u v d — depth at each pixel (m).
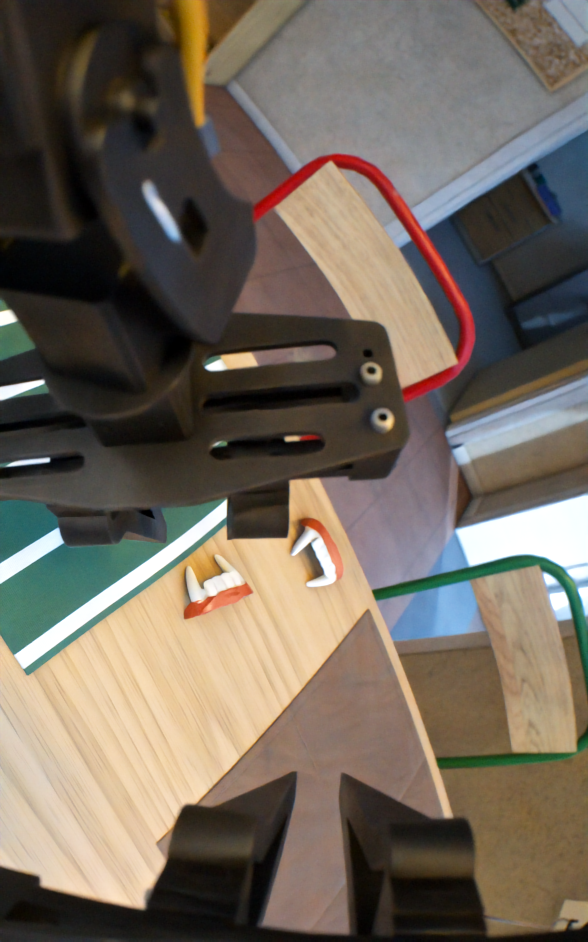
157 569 0.379
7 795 0.304
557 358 1.882
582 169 2.614
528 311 3.195
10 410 0.186
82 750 0.329
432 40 1.399
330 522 0.479
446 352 0.650
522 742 0.707
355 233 0.676
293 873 0.375
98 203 0.067
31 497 0.172
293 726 0.404
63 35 0.053
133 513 0.228
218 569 0.406
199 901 0.099
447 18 1.294
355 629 0.462
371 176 0.608
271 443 0.161
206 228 0.091
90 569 0.357
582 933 0.056
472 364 2.641
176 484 0.154
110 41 0.056
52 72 0.055
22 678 0.325
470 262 3.269
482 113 1.426
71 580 0.350
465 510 2.133
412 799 0.456
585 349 1.715
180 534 0.394
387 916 0.086
